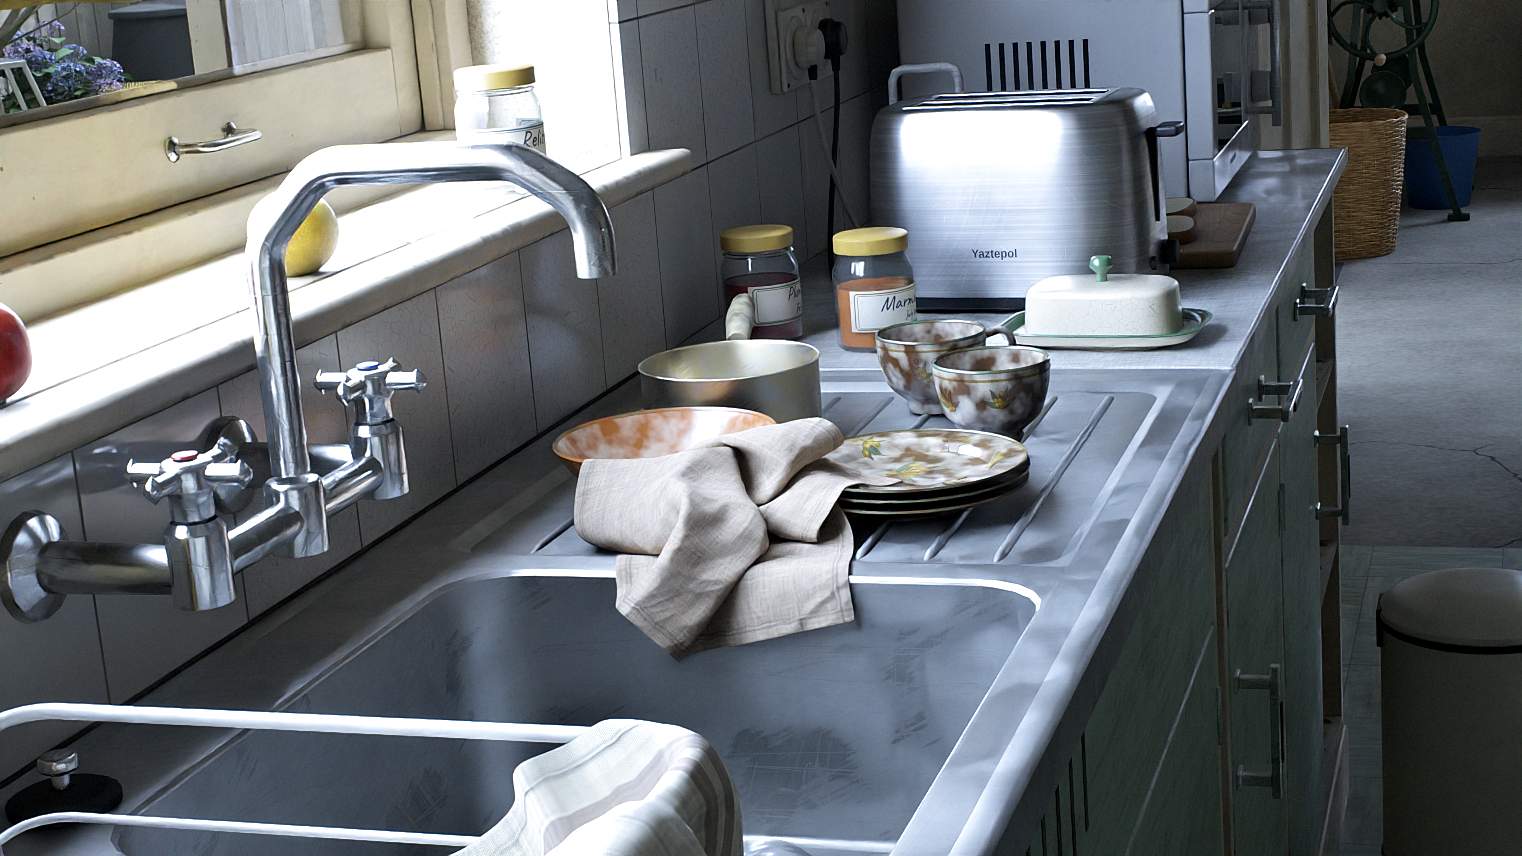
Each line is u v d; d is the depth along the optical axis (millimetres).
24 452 1142
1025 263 2143
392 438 1353
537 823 872
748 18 2335
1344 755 3183
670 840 793
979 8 2648
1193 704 1789
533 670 1504
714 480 1523
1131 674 1514
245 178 1742
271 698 1292
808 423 1577
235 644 1385
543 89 2034
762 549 1463
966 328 1868
